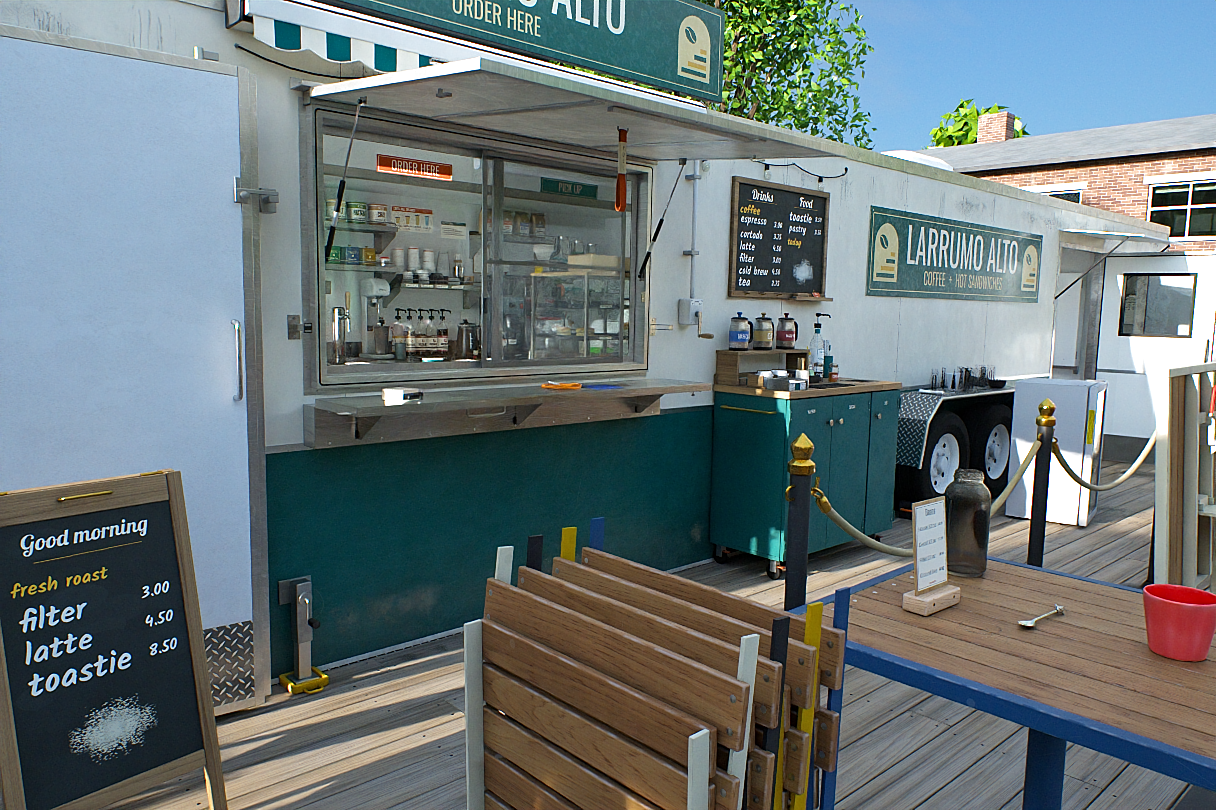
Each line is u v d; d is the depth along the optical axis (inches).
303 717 104.91
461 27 124.51
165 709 81.23
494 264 131.56
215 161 96.40
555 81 86.50
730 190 165.55
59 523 76.22
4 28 83.50
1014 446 212.84
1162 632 53.56
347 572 119.21
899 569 70.92
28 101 85.28
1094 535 199.81
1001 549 186.27
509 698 42.14
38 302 87.48
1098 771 96.29
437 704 108.95
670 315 157.71
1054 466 208.02
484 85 89.51
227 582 101.84
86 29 92.48
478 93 94.78
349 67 112.45
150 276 93.53
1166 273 286.78
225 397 99.60
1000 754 99.54
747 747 33.55
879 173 200.30
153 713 80.36
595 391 126.64
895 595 64.53
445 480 128.49
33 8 89.18
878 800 89.68
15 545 73.43
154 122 92.28
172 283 94.95
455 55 116.58
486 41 128.10
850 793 91.15
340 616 119.14
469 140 123.60
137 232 92.34
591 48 141.01
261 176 106.28
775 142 114.45
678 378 160.82
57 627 75.12
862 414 171.69
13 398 86.99
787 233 178.01
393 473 122.52
